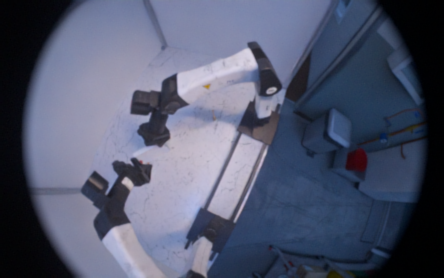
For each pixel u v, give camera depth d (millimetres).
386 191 698
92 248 298
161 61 841
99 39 391
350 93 798
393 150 756
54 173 353
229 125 700
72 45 271
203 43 752
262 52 250
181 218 577
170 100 274
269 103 424
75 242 248
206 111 723
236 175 634
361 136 1092
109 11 340
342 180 1268
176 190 615
